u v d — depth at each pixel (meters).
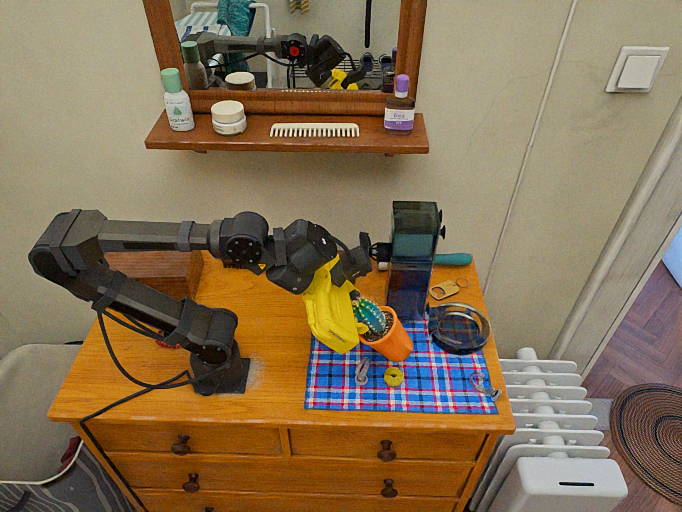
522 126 0.980
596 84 0.916
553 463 1.096
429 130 0.992
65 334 1.504
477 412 0.881
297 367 0.951
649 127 0.974
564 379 1.290
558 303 1.342
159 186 1.107
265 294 1.091
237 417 0.873
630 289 1.270
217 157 1.050
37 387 1.509
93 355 0.970
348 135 0.889
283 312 1.053
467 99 0.944
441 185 1.084
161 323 0.789
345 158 1.043
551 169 1.047
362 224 1.167
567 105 0.947
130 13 0.853
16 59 0.915
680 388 1.934
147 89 0.948
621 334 2.139
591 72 0.901
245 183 1.095
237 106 0.887
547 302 1.341
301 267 0.690
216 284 1.113
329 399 0.899
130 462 1.045
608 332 1.392
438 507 1.172
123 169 1.078
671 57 0.878
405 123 0.879
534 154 1.023
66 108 0.981
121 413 0.878
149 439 0.967
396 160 1.043
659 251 1.174
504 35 0.860
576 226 1.153
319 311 0.718
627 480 1.679
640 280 1.245
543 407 1.231
